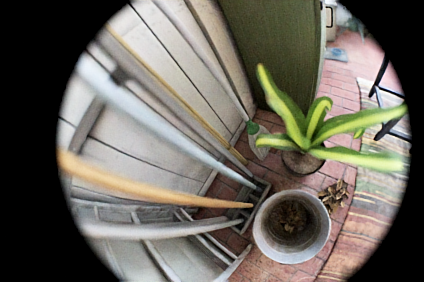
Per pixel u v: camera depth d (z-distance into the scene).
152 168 0.454
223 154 0.377
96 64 0.185
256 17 0.351
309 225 0.480
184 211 0.590
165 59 0.343
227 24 0.459
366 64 0.745
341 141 0.632
